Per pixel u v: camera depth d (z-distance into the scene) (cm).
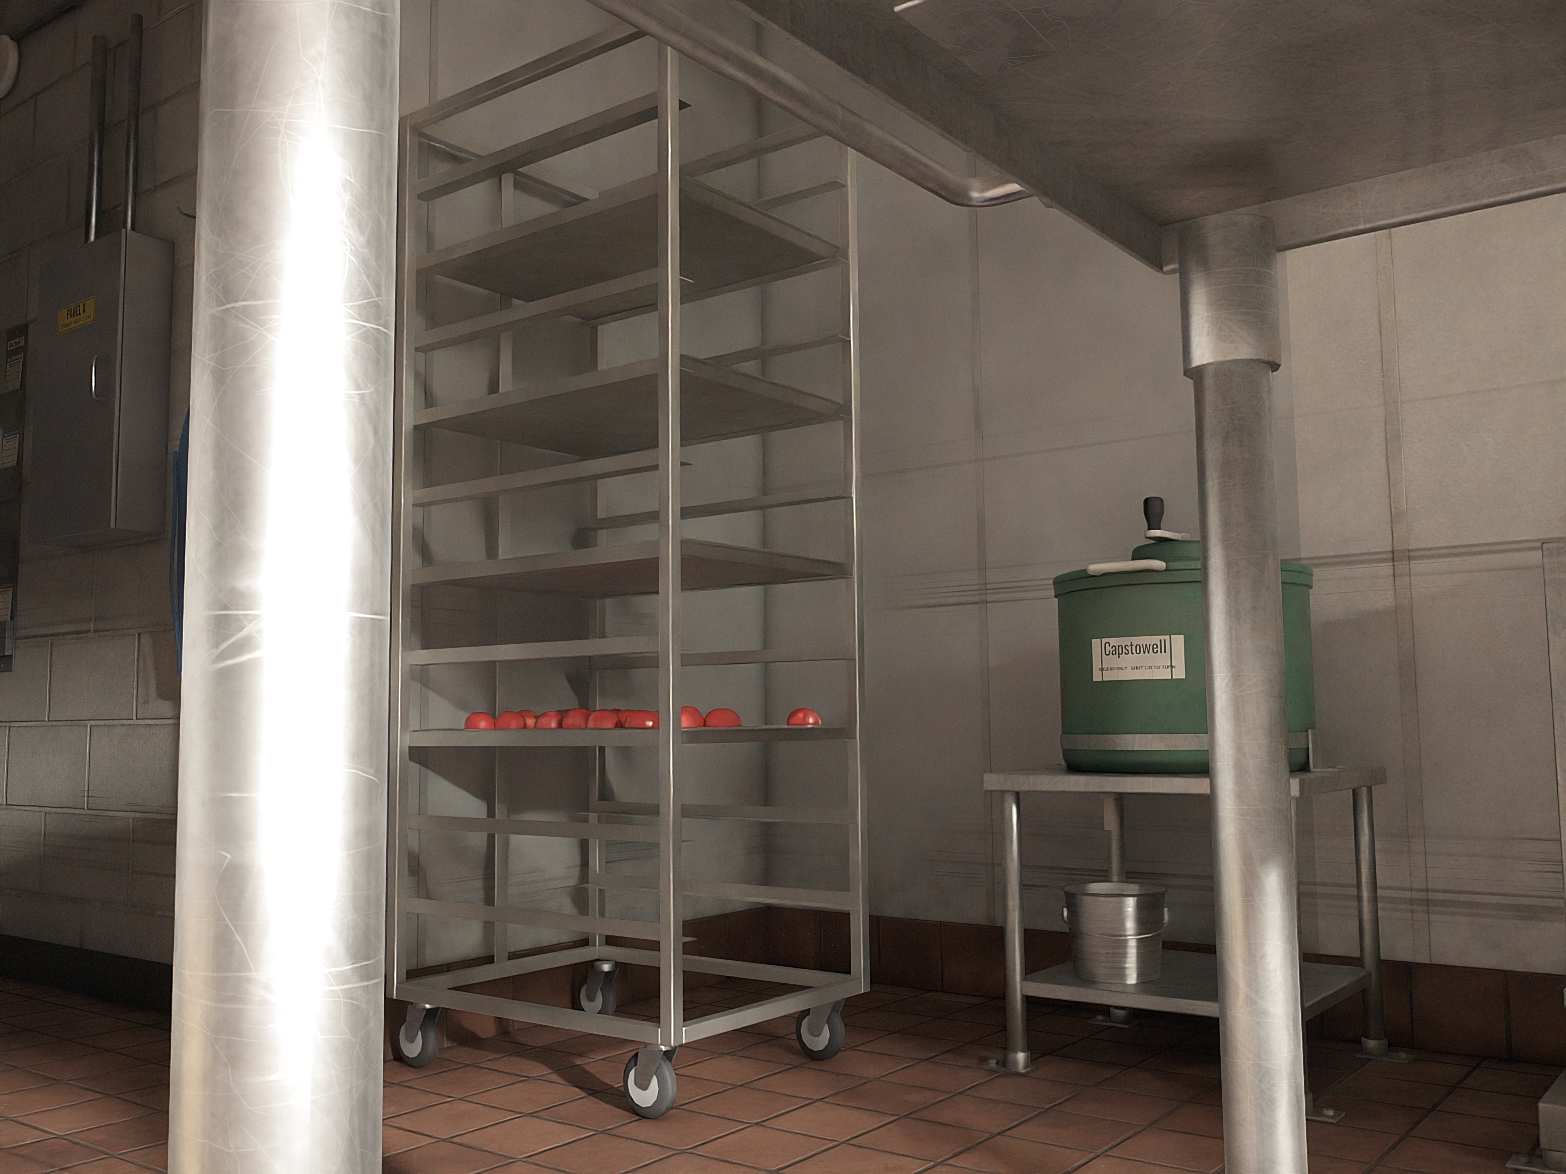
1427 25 60.6
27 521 348.4
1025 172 70.9
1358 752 258.2
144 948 301.2
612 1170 186.5
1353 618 260.5
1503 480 246.7
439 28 275.1
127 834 308.8
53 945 324.3
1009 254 310.3
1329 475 265.0
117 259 305.0
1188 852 276.3
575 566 227.9
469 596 271.4
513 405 240.4
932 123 63.7
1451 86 66.5
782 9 54.9
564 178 290.4
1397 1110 210.1
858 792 247.2
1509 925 241.1
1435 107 68.8
